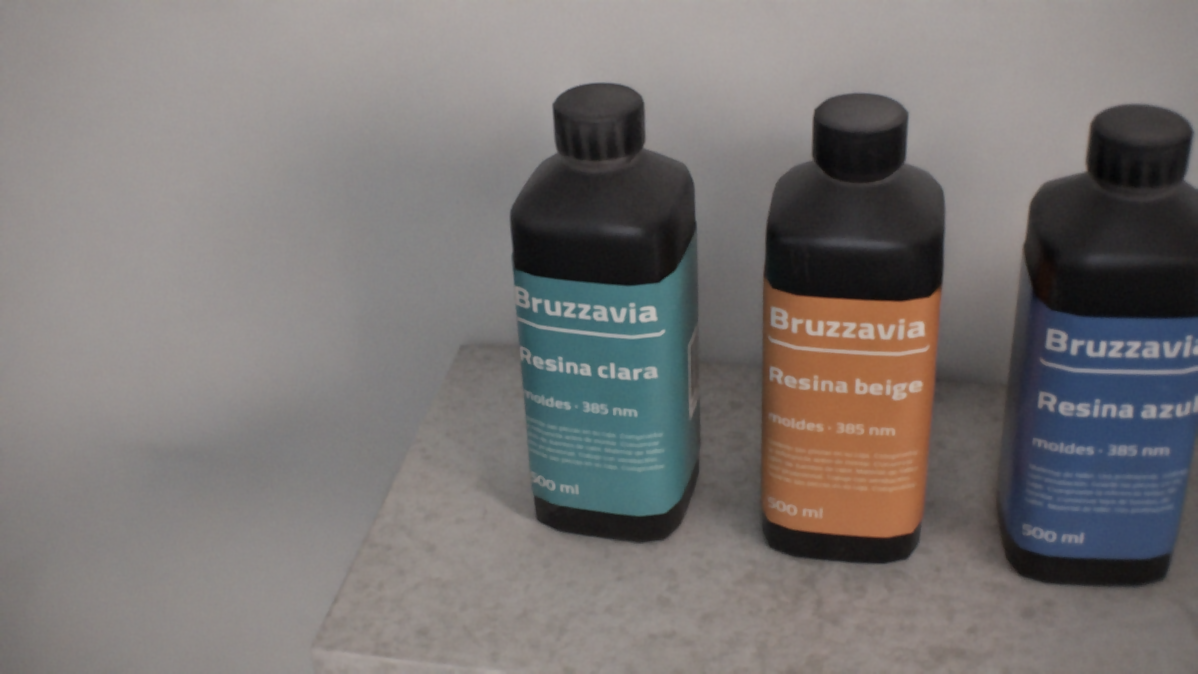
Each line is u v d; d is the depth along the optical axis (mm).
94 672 1001
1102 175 554
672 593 638
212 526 909
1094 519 606
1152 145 540
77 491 917
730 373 764
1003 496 640
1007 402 635
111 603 962
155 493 905
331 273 796
